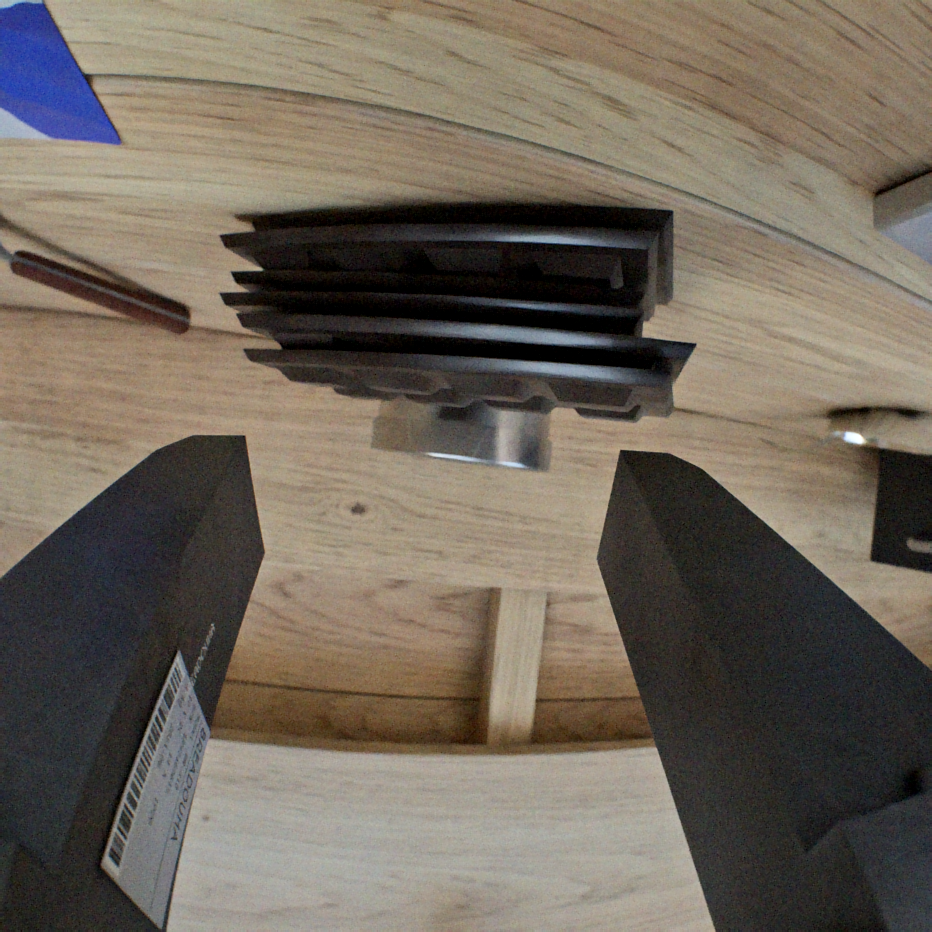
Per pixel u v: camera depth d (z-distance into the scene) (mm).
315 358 154
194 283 225
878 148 88
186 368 319
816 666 64
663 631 80
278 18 72
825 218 119
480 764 377
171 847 50
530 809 389
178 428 318
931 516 382
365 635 403
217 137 108
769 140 95
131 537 64
